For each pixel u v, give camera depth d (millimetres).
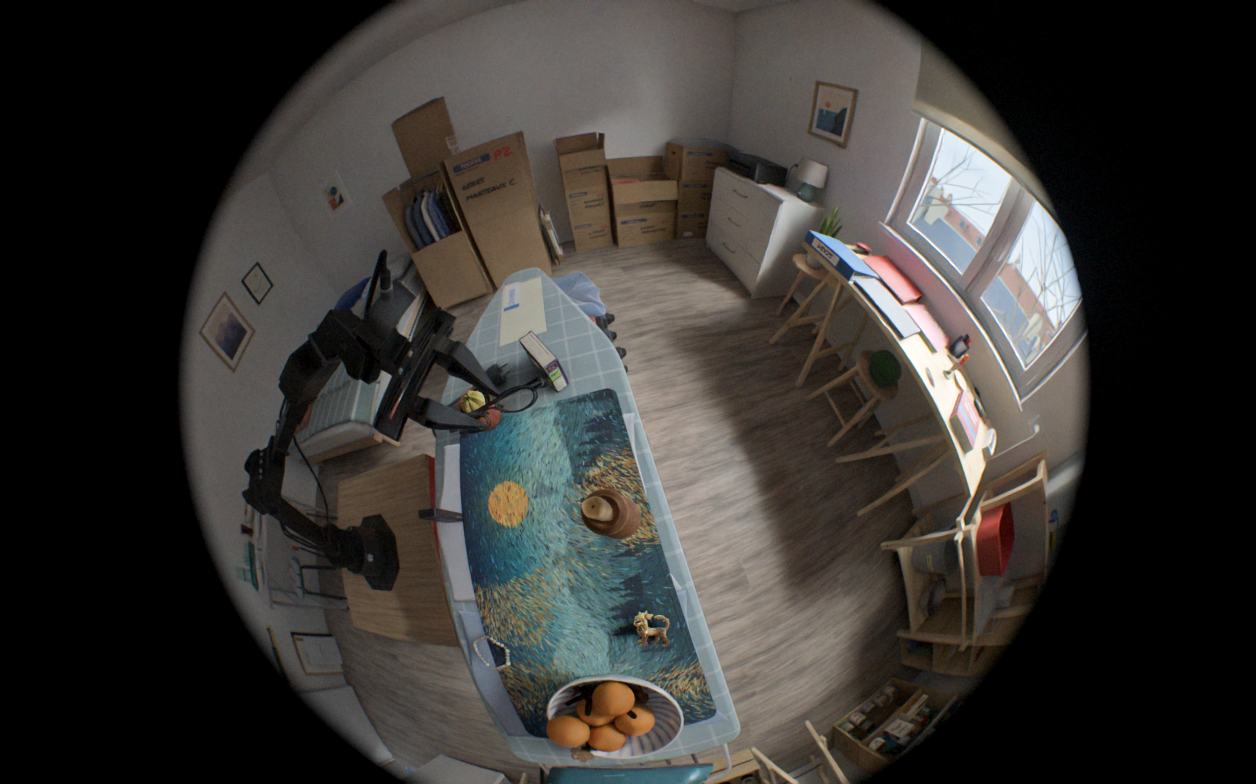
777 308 1728
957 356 552
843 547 880
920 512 800
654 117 1413
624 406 406
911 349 597
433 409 199
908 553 658
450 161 944
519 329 503
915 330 618
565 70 892
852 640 571
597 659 212
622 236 2090
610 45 748
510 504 326
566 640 226
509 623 233
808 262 1287
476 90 796
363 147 635
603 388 424
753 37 529
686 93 1218
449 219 1405
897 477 984
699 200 1916
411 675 441
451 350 227
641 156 1715
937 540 463
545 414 400
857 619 637
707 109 1364
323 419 820
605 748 89
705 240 2102
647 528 310
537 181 1705
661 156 1741
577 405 407
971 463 343
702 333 1599
